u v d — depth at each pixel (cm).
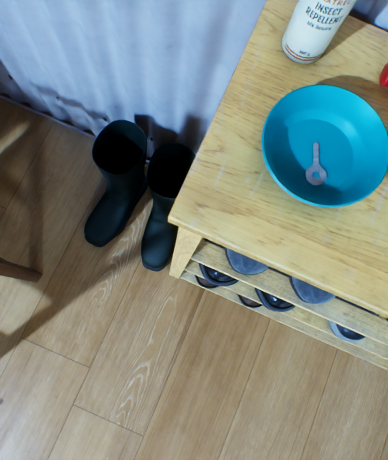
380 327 75.7
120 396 123.0
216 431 122.9
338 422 125.6
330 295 72.1
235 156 46.1
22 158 134.9
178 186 128.1
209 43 68.8
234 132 46.7
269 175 46.0
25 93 125.9
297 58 48.0
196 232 45.1
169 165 113.3
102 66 90.9
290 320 123.6
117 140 109.7
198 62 74.3
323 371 128.2
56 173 134.7
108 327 126.5
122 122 101.8
